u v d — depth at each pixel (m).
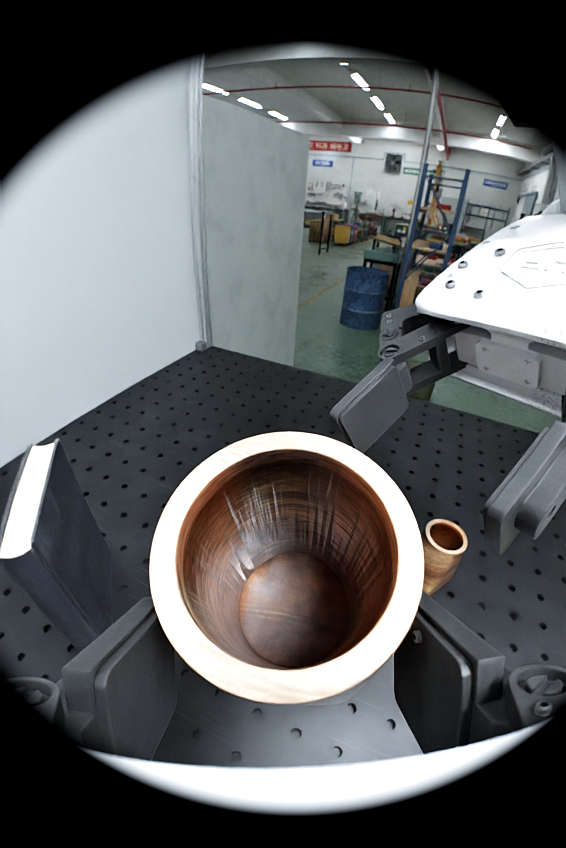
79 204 0.616
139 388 0.914
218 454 0.086
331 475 0.093
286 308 2.005
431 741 0.058
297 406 0.896
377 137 9.353
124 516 0.581
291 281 1.959
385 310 4.279
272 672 0.058
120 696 0.052
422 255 4.679
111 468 0.659
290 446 0.088
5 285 0.539
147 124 0.678
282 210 1.600
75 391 0.758
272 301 1.802
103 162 0.625
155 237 0.834
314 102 7.488
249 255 1.453
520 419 2.363
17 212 0.507
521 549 0.565
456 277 0.153
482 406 2.470
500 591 0.498
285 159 1.468
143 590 0.465
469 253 0.164
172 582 0.068
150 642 0.068
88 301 0.718
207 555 0.096
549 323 0.111
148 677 0.065
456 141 8.622
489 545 0.111
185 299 1.020
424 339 0.156
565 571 0.528
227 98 7.741
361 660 0.059
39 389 0.670
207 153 1.010
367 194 12.785
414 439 0.813
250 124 1.150
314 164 12.866
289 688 0.056
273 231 1.584
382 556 0.085
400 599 0.065
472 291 0.140
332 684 0.057
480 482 0.703
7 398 0.608
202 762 0.307
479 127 7.658
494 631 0.446
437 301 0.147
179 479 0.650
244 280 1.478
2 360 0.578
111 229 0.708
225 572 0.118
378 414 0.160
